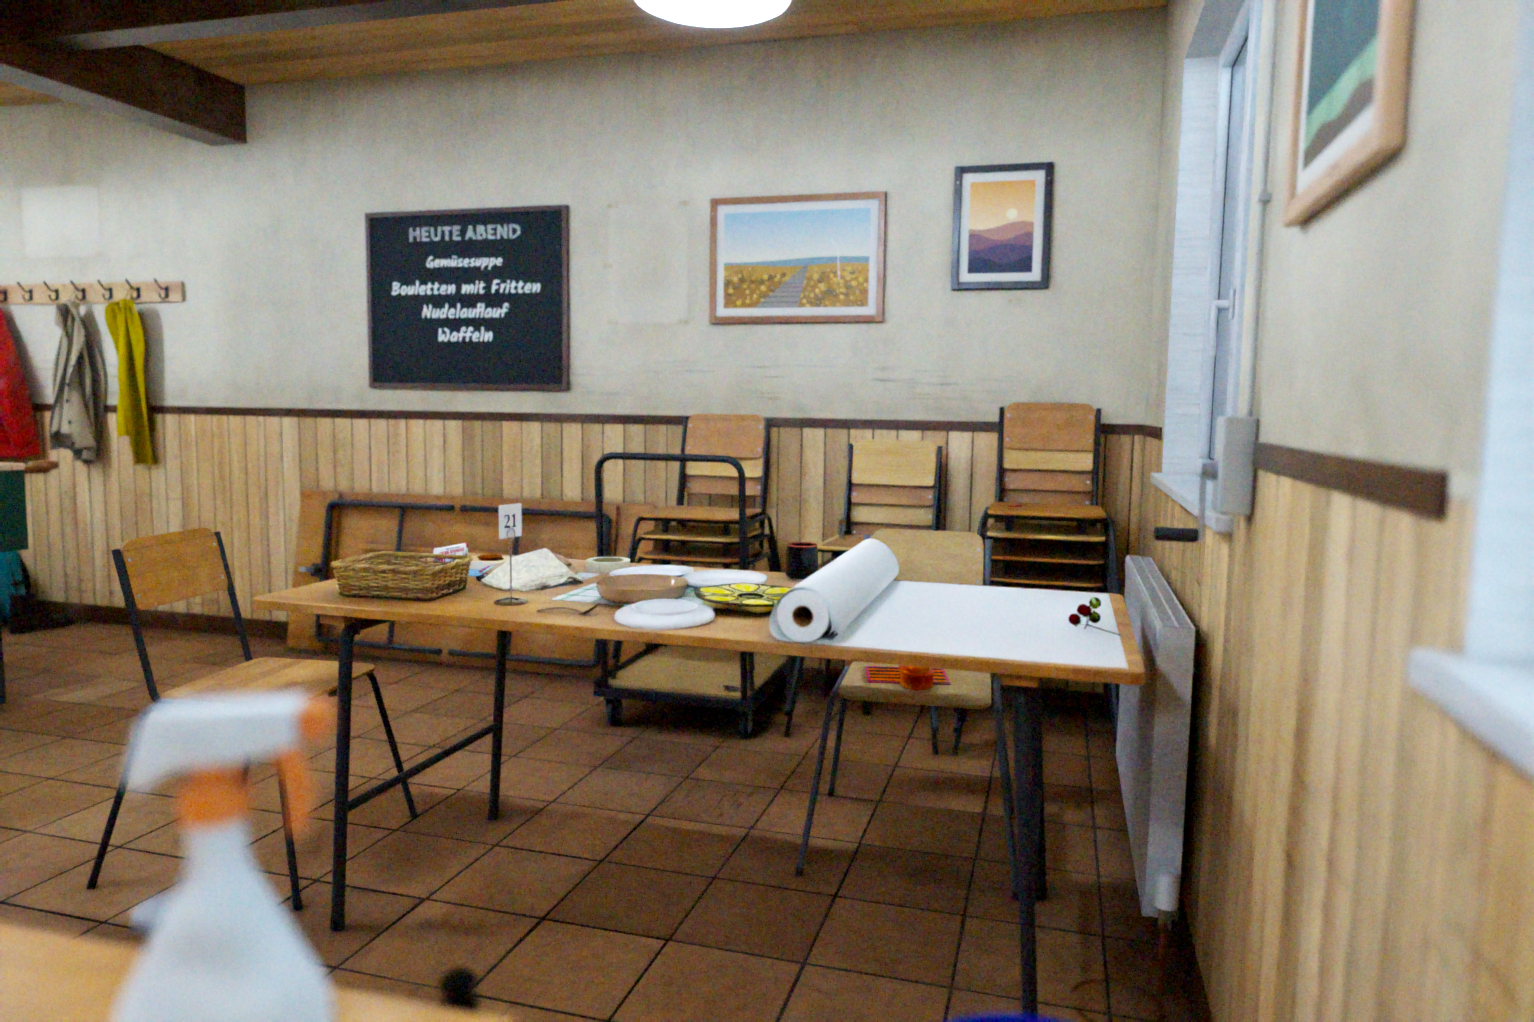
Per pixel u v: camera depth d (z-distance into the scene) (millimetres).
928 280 3896
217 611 4979
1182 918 2173
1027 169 3738
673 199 4146
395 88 4447
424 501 4568
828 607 1806
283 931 530
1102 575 3554
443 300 4457
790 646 1808
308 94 4570
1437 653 786
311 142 4588
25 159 5047
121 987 724
